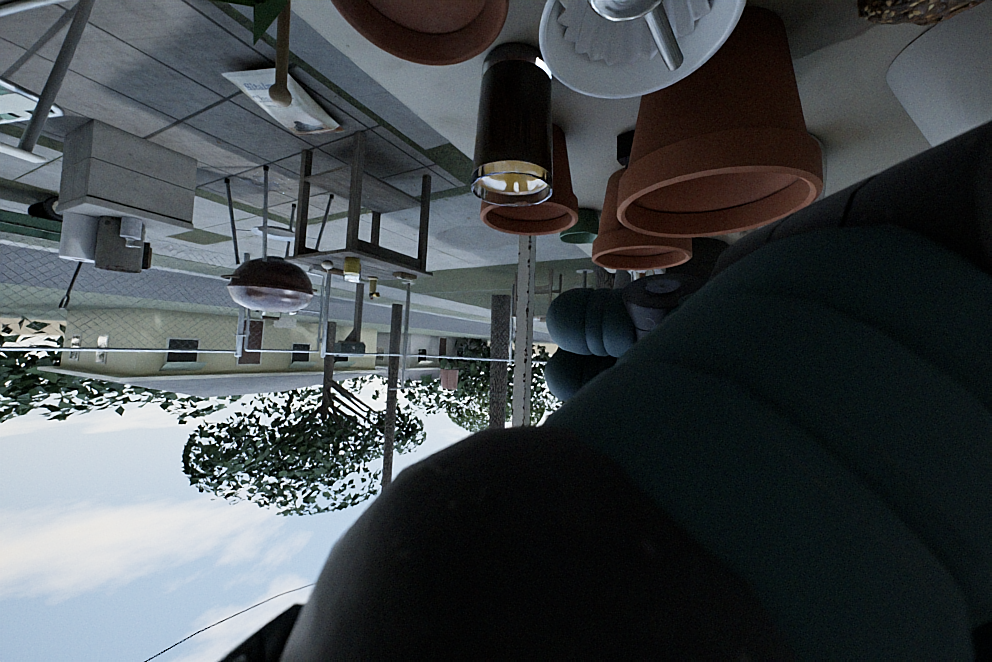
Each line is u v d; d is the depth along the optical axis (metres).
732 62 0.272
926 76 0.309
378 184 2.058
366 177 1.979
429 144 1.963
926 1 0.241
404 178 2.370
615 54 0.257
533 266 1.704
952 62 0.295
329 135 1.922
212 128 1.918
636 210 0.374
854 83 0.357
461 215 2.983
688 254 0.501
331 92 1.595
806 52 0.322
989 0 0.278
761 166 0.249
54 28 1.396
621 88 0.264
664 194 0.383
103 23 1.348
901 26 0.301
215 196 2.808
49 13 1.335
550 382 0.089
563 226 0.475
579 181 0.568
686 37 0.237
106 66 1.551
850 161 0.488
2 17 1.370
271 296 2.343
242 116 1.803
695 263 0.783
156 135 2.023
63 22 1.366
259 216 3.199
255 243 4.080
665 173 0.274
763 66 0.269
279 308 2.437
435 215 3.006
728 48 0.275
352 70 1.463
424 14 0.287
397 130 1.849
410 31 0.301
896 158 0.481
